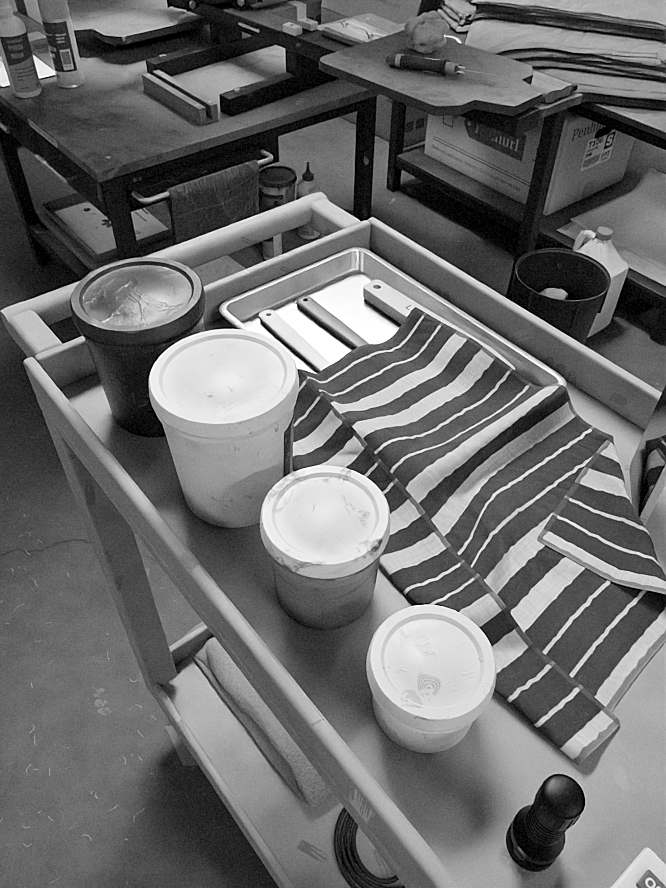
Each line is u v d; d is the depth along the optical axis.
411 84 1.422
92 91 1.768
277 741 1.091
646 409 0.709
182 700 1.185
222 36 1.879
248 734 1.148
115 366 0.644
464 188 2.443
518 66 1.496
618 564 0.610
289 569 0.505
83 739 1.296
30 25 3.029
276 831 1.051
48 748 1.285
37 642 1.426
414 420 0.719
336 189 2.721
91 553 1.573
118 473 0.619
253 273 0.837
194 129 1.623
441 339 0.789
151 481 0.673
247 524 0.634
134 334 0.610
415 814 0.476
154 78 1.729
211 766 1.070
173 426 0.547
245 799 1.081
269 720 1.113
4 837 1.185
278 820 1.061
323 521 0.521
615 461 0.671
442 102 1.362
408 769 0.496
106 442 0.707
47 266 2.343
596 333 2.129
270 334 0.824
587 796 0.485
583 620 0.575
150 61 1.800
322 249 0.885
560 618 0.576
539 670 0.544
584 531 0.635
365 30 2.034
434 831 0.469
